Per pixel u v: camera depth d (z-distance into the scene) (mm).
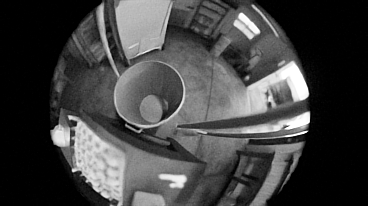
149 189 161
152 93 990
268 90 2450
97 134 160
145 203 90
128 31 462
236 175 855
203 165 239
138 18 362
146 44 853
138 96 808
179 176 196
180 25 1866
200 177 222
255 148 989
